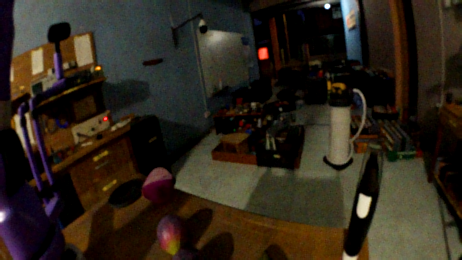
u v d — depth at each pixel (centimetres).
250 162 209.8
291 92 452.6
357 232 12.2
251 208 145.1
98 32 167.4
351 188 121.9
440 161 48.2
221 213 29.4
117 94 197.4
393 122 142.4
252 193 162.9
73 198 138.8
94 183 113.8
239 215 28.0
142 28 226.5
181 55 300.3
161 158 211.9
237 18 503.2
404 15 147.7
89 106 162.2
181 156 283.6
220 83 400.3
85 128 136.7
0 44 5.3
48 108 115.6
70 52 136.0
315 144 209.4
